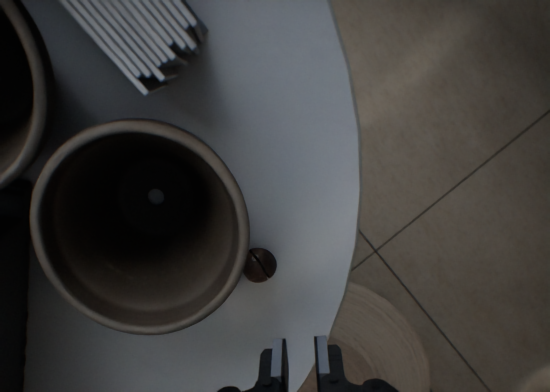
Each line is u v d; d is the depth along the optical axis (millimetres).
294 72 327
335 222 371
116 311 299
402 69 982
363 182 1072
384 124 1024
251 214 366
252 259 358
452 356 1263
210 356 415
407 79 990
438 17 947
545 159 1065
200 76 326
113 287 310
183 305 304
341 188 360
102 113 334
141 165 342
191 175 339
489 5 941
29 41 229
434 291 1185
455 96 1006
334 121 341
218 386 427
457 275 1170
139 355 412
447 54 974
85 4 204
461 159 1059
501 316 1220
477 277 1174
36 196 257
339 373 245
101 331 402
